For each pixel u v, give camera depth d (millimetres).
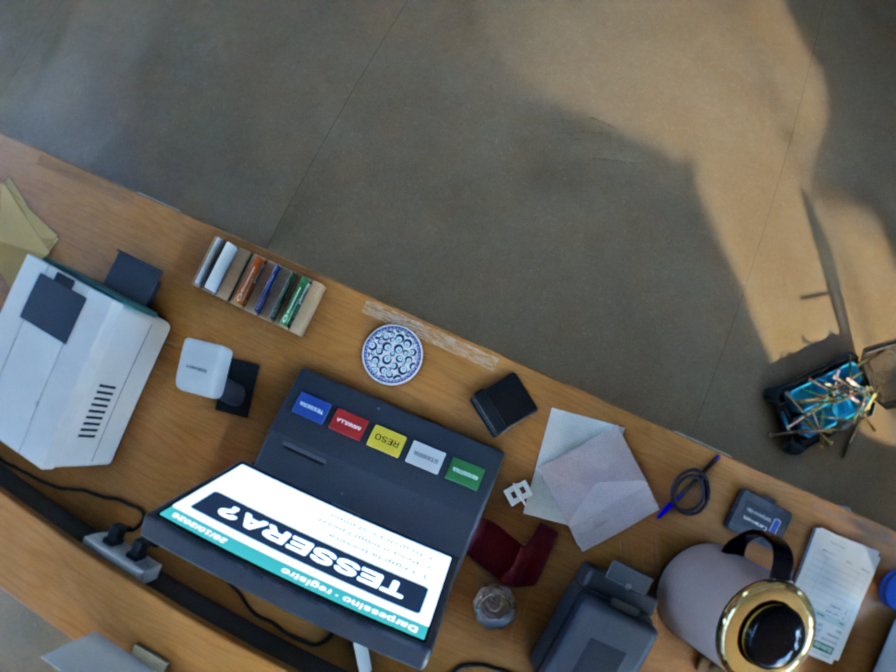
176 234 1095
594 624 849
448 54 2146
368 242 2042
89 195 1112
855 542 989
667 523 1004
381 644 605
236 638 855
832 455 1909
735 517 986
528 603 989
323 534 754
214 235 1093
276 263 1082
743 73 2124
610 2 2175
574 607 882
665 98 2109
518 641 979
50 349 852
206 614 929
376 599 656
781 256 2014
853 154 2072
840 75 2125
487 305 2003
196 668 831
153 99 2147
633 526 1005
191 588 998
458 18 2170
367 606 636
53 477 1029
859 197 2045
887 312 1979
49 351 851
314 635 985
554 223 2041
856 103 2105
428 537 948
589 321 1990
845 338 1968
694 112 2099
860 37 2154
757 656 693
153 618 843
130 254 1091
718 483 1012
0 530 864
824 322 1977
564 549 1001
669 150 2077
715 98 2108
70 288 859
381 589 680
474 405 1018
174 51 2178
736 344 1971
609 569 921
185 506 677
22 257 1079
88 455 940
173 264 1086
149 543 943
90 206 1108
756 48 2142
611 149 2080
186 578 1001
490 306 2003
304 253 2040
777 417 1933
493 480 981
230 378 1049
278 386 1049
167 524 627
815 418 1841
